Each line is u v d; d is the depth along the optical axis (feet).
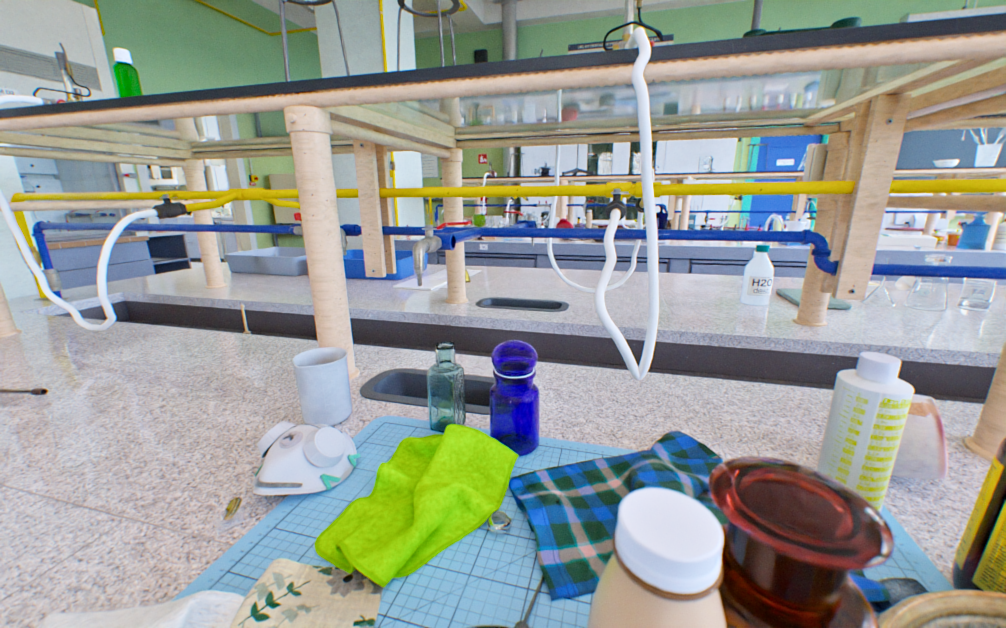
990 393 1.647
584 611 1.038
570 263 9.566
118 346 2.975
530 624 1.008
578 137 3.500
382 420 1.938
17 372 2.538
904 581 1.059
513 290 4.661
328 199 2.146
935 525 1.311
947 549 1.222
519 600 1.068
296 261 5.565
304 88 2.008
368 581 1.119
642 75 1.508
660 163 18.829
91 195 3.838
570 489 1.460
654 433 1.831
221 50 15.991
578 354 3.485
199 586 1.113
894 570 1.144
